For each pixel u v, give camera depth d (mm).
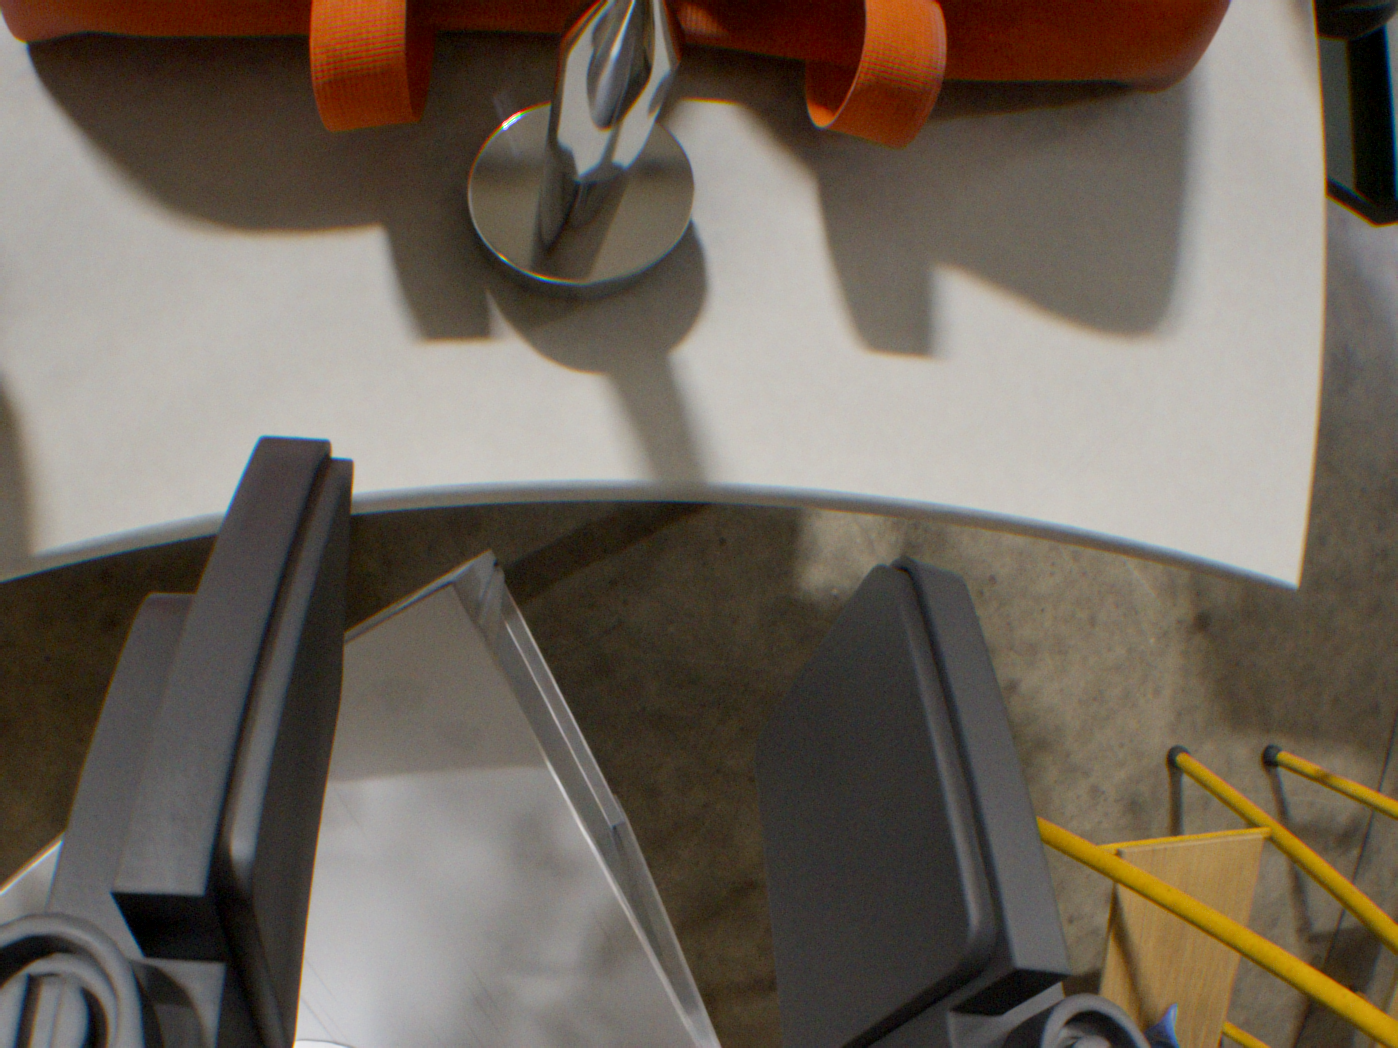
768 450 242
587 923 422
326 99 122
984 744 61
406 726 354
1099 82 169
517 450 229
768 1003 1459
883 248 207
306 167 161
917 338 227
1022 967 55
